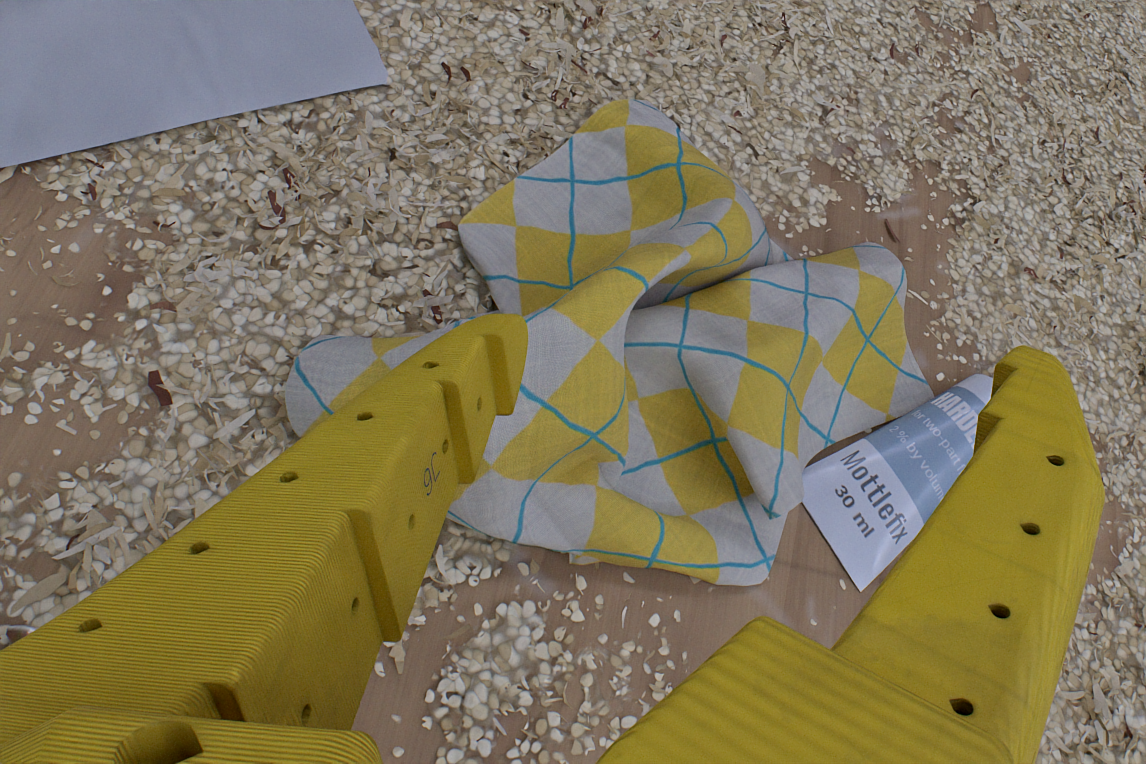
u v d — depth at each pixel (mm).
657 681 266
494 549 268
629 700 261
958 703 66
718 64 412
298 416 251
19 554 219
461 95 348
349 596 83
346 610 82
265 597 73
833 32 458
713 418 311
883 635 71
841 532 313
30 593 216
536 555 273
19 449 232
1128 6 593
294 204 298
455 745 237
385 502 87
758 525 304
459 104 345
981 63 494
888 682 56
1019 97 493
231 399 261
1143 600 349
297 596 74
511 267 310
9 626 204
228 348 268
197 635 69
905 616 73
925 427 335
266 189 299
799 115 414
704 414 312
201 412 256
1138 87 546
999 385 108
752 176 384
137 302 264
